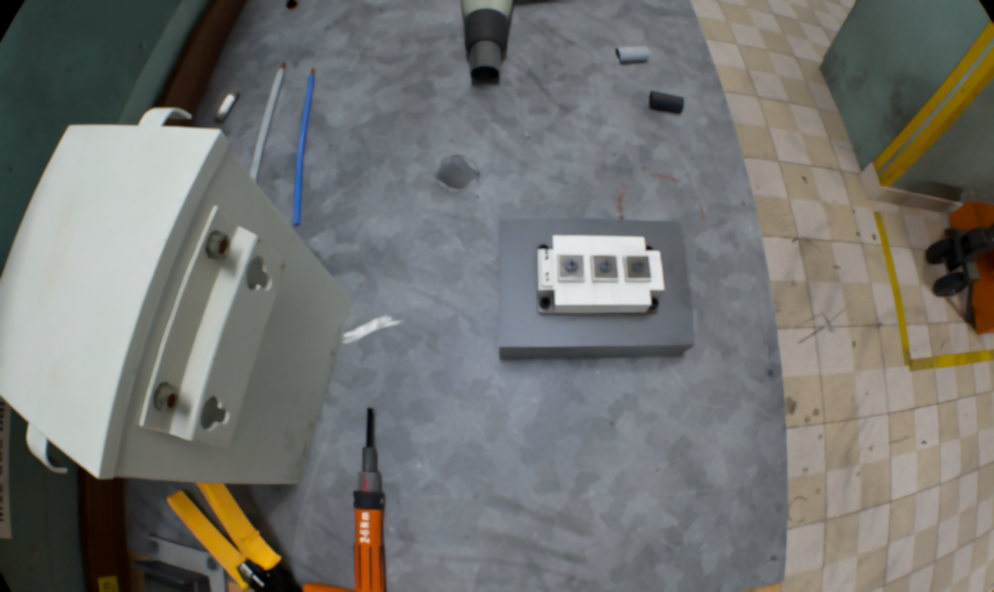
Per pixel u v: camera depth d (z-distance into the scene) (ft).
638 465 1.455
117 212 0.704
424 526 1.409
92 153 0.754
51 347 0.628
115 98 1.350
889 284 4.735
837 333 4.575
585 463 1.461
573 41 1.964
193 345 0.808
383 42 1.983
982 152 3.582
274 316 1.124
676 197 1.725
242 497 1.426
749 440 1.465
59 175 0.745
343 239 1.690
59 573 0.984
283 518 1.409
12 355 0.623
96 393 0.606
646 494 1.427
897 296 4.687
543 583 1.351
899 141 4.241
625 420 1.498
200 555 1.326
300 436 1.396
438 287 1.633
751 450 1.455
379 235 1.692
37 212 0.720
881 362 4.460
